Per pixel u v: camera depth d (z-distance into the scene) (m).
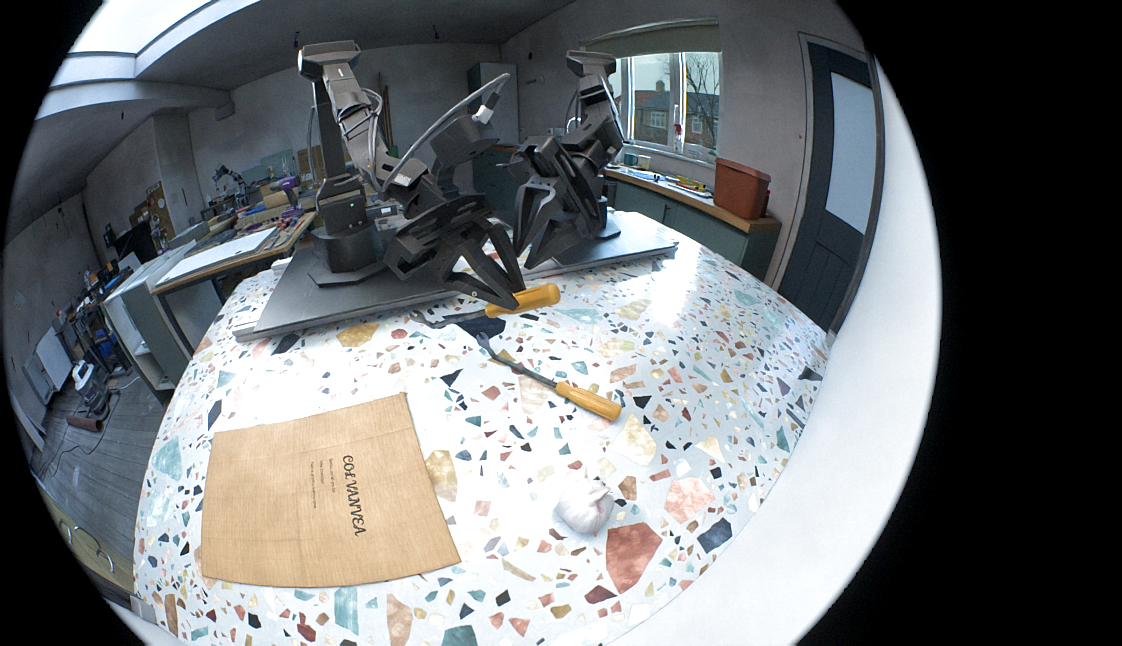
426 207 0.264
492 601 0.139
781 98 0.533
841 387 0.109
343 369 0.374
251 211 1.785
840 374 0.131
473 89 3.434
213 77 1.701
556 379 0.344
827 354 0.249
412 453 0.265
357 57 0.324
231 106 2.532
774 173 0.793
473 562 0.172
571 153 0.303
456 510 0.215
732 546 0.109
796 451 0.146
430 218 0.247
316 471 0.238
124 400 0.983
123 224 1.903
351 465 0.249
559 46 2.157
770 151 0.766
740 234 0.796
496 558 0.174
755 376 0.281
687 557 0.129
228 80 2.040
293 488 0.217
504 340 0.413
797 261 0.788
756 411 0.234
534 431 0.284
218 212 3.367
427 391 0.340
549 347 0.394
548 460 0.253
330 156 0.449
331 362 0.385
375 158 0.263
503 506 0.216
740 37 0.543
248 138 2.994
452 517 0.209
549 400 0.318
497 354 0.389
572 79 2.218
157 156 1.814
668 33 1.038
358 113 0.283
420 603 0.137
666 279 0.535
